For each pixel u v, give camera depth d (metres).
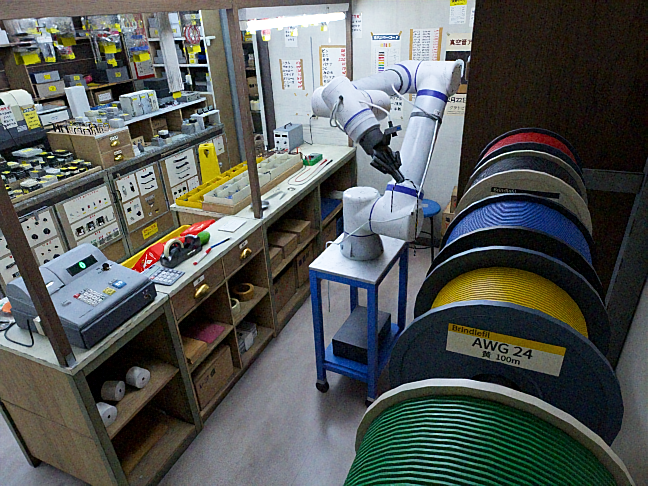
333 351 2.224
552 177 0.350
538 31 0.520
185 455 2.019
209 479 1.909
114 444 1.985
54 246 3.051
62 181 3.078
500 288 0.234
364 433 0.198
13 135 3.245
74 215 3.153
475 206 0.331
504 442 0.145
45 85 4.209
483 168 0.424
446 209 3.201
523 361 0.211
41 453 1.911
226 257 2.107
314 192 2.961
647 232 0.511
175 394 2.048
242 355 2.482
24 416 1.794
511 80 0.554
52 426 1.720
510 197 0.318
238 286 2.477
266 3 2.120
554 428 0.153
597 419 0.209
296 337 2.703
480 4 0.531
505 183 0.368
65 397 1.550
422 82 1.843
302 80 3.421
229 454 2.012
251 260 2.489
